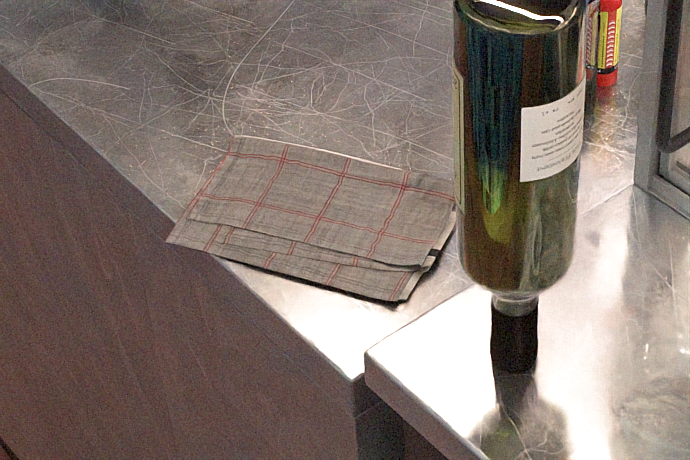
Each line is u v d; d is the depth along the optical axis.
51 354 1.820
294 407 1.309
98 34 1.514
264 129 1.404
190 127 1.412
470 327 1.166
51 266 1.662
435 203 1.310
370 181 1.335
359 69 1.455
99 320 1.618
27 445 2.120
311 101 1.427
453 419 1.108
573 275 1.197
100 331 1.632
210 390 1.451
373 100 1.423
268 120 1.412
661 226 1.227
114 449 1.795
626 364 1.133
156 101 1.440
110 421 1.755
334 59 1.467
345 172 1.343
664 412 1.101
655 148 1.233
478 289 1.192
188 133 1.406
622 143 1.364
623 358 1.137
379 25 1.499
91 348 1.685
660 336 1.150
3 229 1.740
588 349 1.145
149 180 1.367
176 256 1.363
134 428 1.695
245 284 1.274
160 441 1.644
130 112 1.431
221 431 1.479
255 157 1.365
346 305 1.251
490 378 1.132
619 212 1.240
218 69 1.467
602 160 1.351
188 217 1.326
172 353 1.487
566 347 1.147
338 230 1.298
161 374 1.544
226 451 1.494
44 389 1.916
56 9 1.546
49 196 1.561
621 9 1.373
